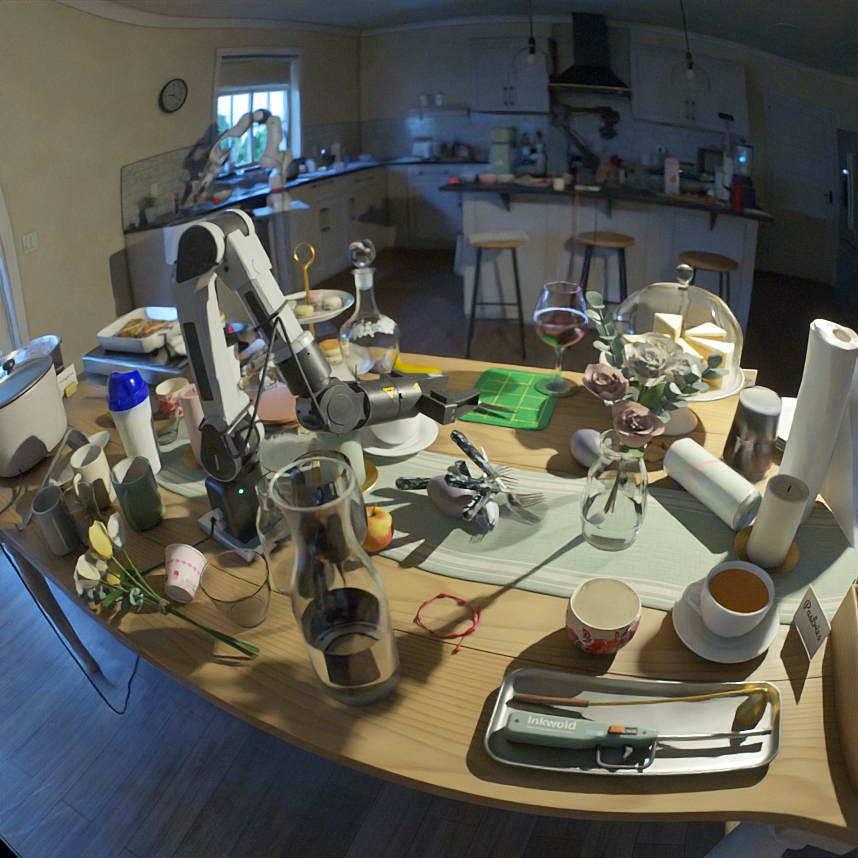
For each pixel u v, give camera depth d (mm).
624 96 4419
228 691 521
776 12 2521
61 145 2106
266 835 843
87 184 2455
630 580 690
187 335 633
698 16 3364
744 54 4085
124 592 560
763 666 532
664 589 670
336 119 5270
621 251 2983
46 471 876
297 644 600
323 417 635
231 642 570
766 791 367
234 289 596
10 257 1964
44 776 879
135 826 809
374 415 704
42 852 770
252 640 598
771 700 476
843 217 3664
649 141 4967
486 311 3695
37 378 864
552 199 3233
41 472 870
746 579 591
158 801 862
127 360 1220
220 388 673
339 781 1044
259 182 4322
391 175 5309
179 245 558
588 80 4478
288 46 4089
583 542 761
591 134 5115
